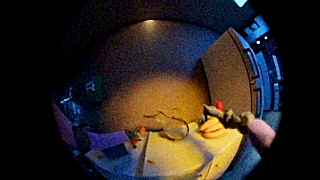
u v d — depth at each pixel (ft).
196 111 2.749
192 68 2.969
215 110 0.712
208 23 3.473
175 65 2.874
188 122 2.646
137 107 2.468
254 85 0.726
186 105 2.724
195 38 3.308
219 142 0.684
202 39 3.398
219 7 1.422
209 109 0.779
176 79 2.801
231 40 1.096
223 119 0.538
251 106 0.822
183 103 2.718
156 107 2.566
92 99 1.765
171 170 0.442
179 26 3.310
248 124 0.223
